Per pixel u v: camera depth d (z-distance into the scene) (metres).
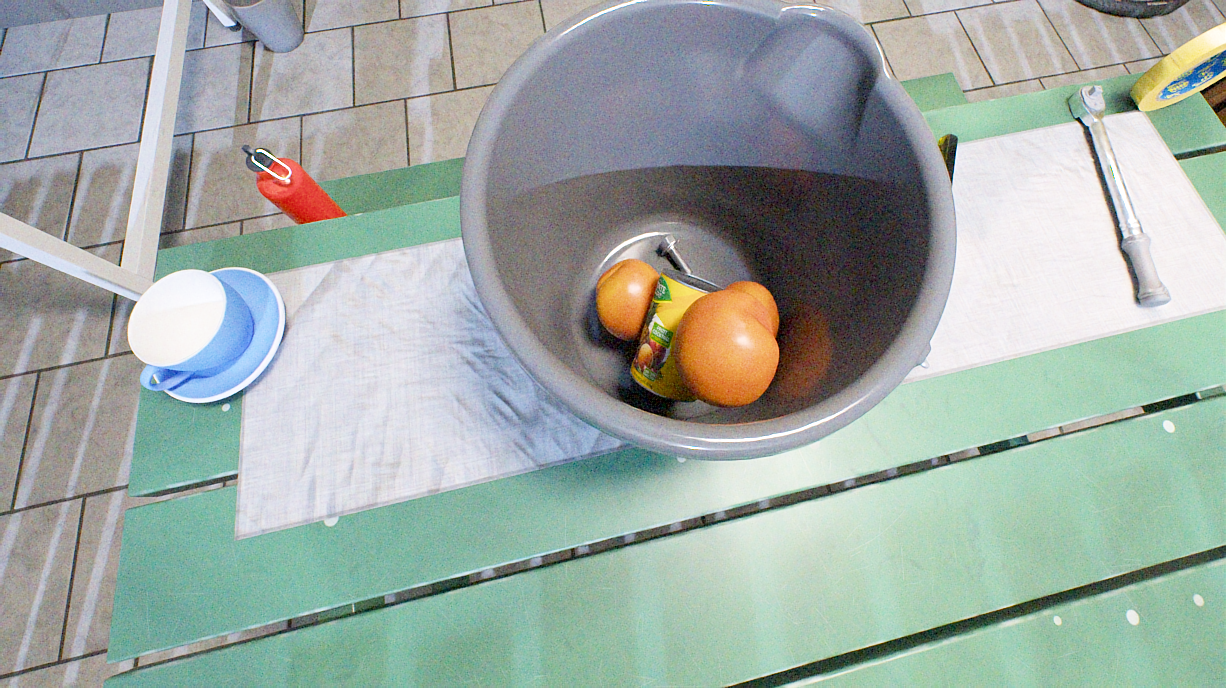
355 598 0.436
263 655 0.420
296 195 0.708
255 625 0.428
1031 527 0.466
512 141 0.330
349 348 0.509
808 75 0.370
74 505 1.124
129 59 1.551
